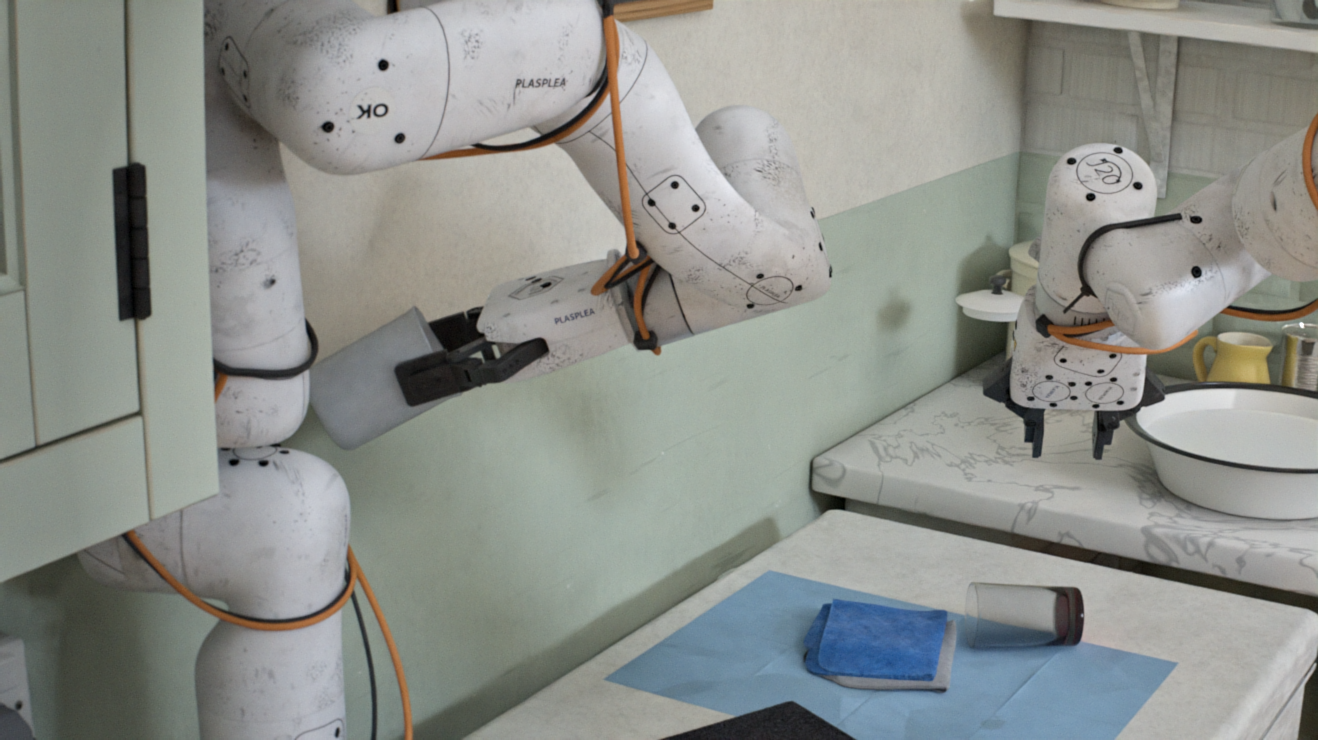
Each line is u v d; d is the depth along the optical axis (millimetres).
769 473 2157
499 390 1667
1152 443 2133
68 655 1245
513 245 1651
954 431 2364
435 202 1542
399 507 1564
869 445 2294
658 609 1981
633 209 1212
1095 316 1397
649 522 1937
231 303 1057
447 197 1555
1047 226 1361
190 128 810
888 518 2280
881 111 2260
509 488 1704
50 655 1230
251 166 1052
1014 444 2331
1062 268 1370
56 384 762
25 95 721
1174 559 2086
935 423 2389
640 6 1743
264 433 1106
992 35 2518
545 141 1149
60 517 776
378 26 989
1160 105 2566
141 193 781
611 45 1078
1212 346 2488
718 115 1316
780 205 1275
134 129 780
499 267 1638
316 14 1000
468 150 1169
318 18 995
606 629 1894
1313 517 2140
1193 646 1821
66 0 731
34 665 1217
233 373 1066
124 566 1132
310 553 1140
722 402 2033
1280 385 2365
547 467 1755
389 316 1513
